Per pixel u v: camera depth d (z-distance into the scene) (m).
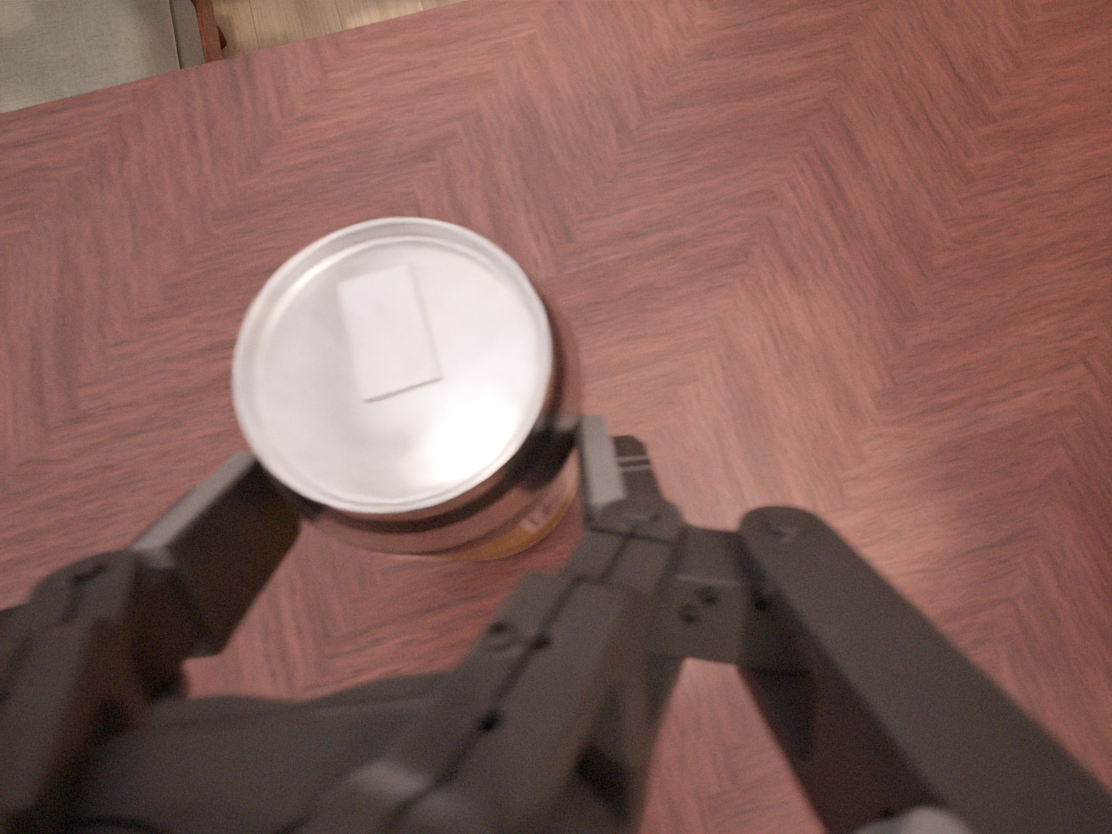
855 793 0.056
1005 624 0.199
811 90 0.257
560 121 0.253
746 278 0.233
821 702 0.060
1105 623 0.200
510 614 0.059
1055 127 0.252
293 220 0.240
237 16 1.418
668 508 0.084
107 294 0.231
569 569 0.073
